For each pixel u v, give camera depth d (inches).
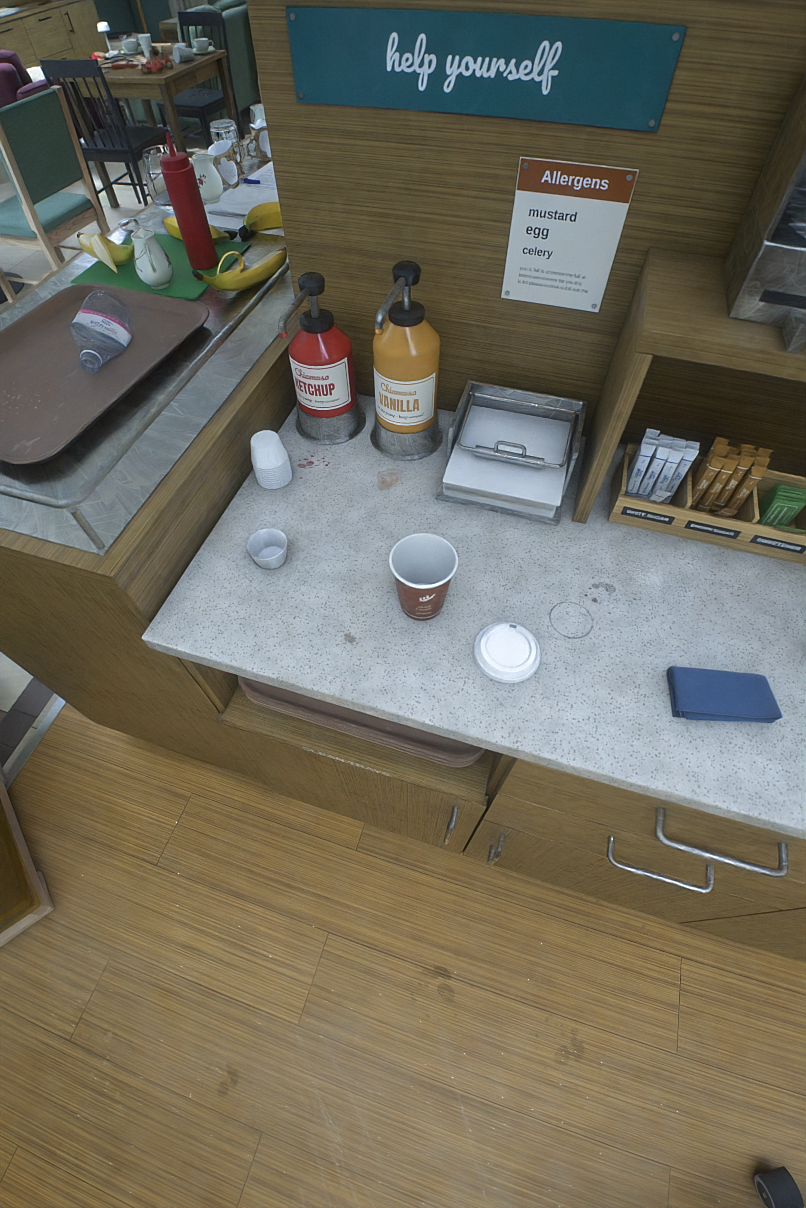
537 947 48.42
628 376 22.69
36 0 195.67
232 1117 41.88
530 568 28.59
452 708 24.22
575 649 25.82
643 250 25.25
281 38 22.70
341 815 55.24
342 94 23.70
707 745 23.07
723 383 29.12
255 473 31.77
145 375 31.58
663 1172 39.54
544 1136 41.00
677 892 36.59
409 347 27.96
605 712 24.01
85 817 55.28
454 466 30.28
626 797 24.60
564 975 47.16
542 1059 43.80
